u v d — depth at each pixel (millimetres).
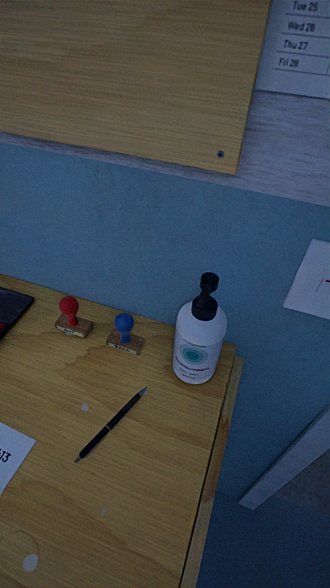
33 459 421
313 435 661
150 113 328
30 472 410
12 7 301
